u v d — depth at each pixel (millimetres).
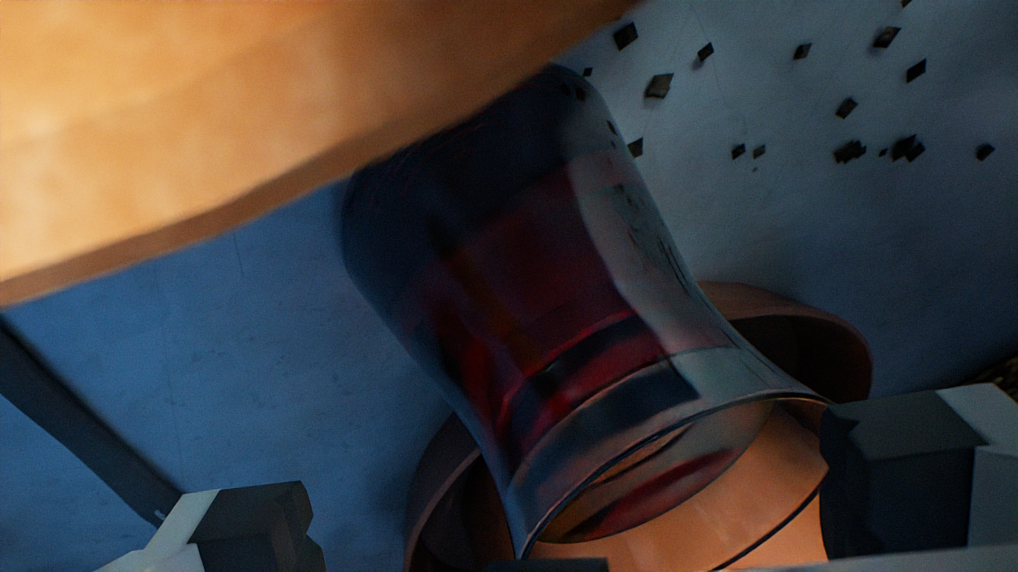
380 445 272
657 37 193
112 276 200
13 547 261
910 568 58
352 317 230
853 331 255
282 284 215
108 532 268
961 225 270
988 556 57
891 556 60
